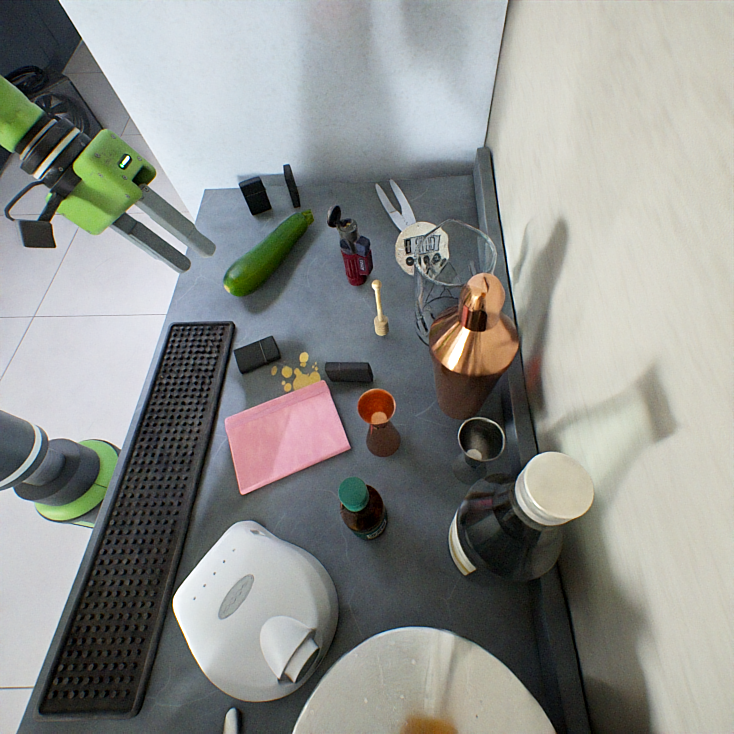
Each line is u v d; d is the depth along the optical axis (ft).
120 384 5.423
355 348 1.998
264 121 2.417
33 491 2.573
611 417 0.983
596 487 1.075
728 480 0.642
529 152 1.609
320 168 2.654
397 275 2.192
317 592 1.356
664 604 0.817
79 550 4.498
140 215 6.929
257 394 1.924
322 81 2.229
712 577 0.687
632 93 0.894
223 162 2.648
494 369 1.317
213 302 2.208
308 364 1.978
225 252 2.374
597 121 1.048
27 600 4.325
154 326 5.827
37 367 5.653
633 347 0.882
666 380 0.777
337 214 1.923
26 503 4.791
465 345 1.284
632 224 0.884
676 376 0.749
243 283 2.069
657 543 0.826
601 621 1.088
